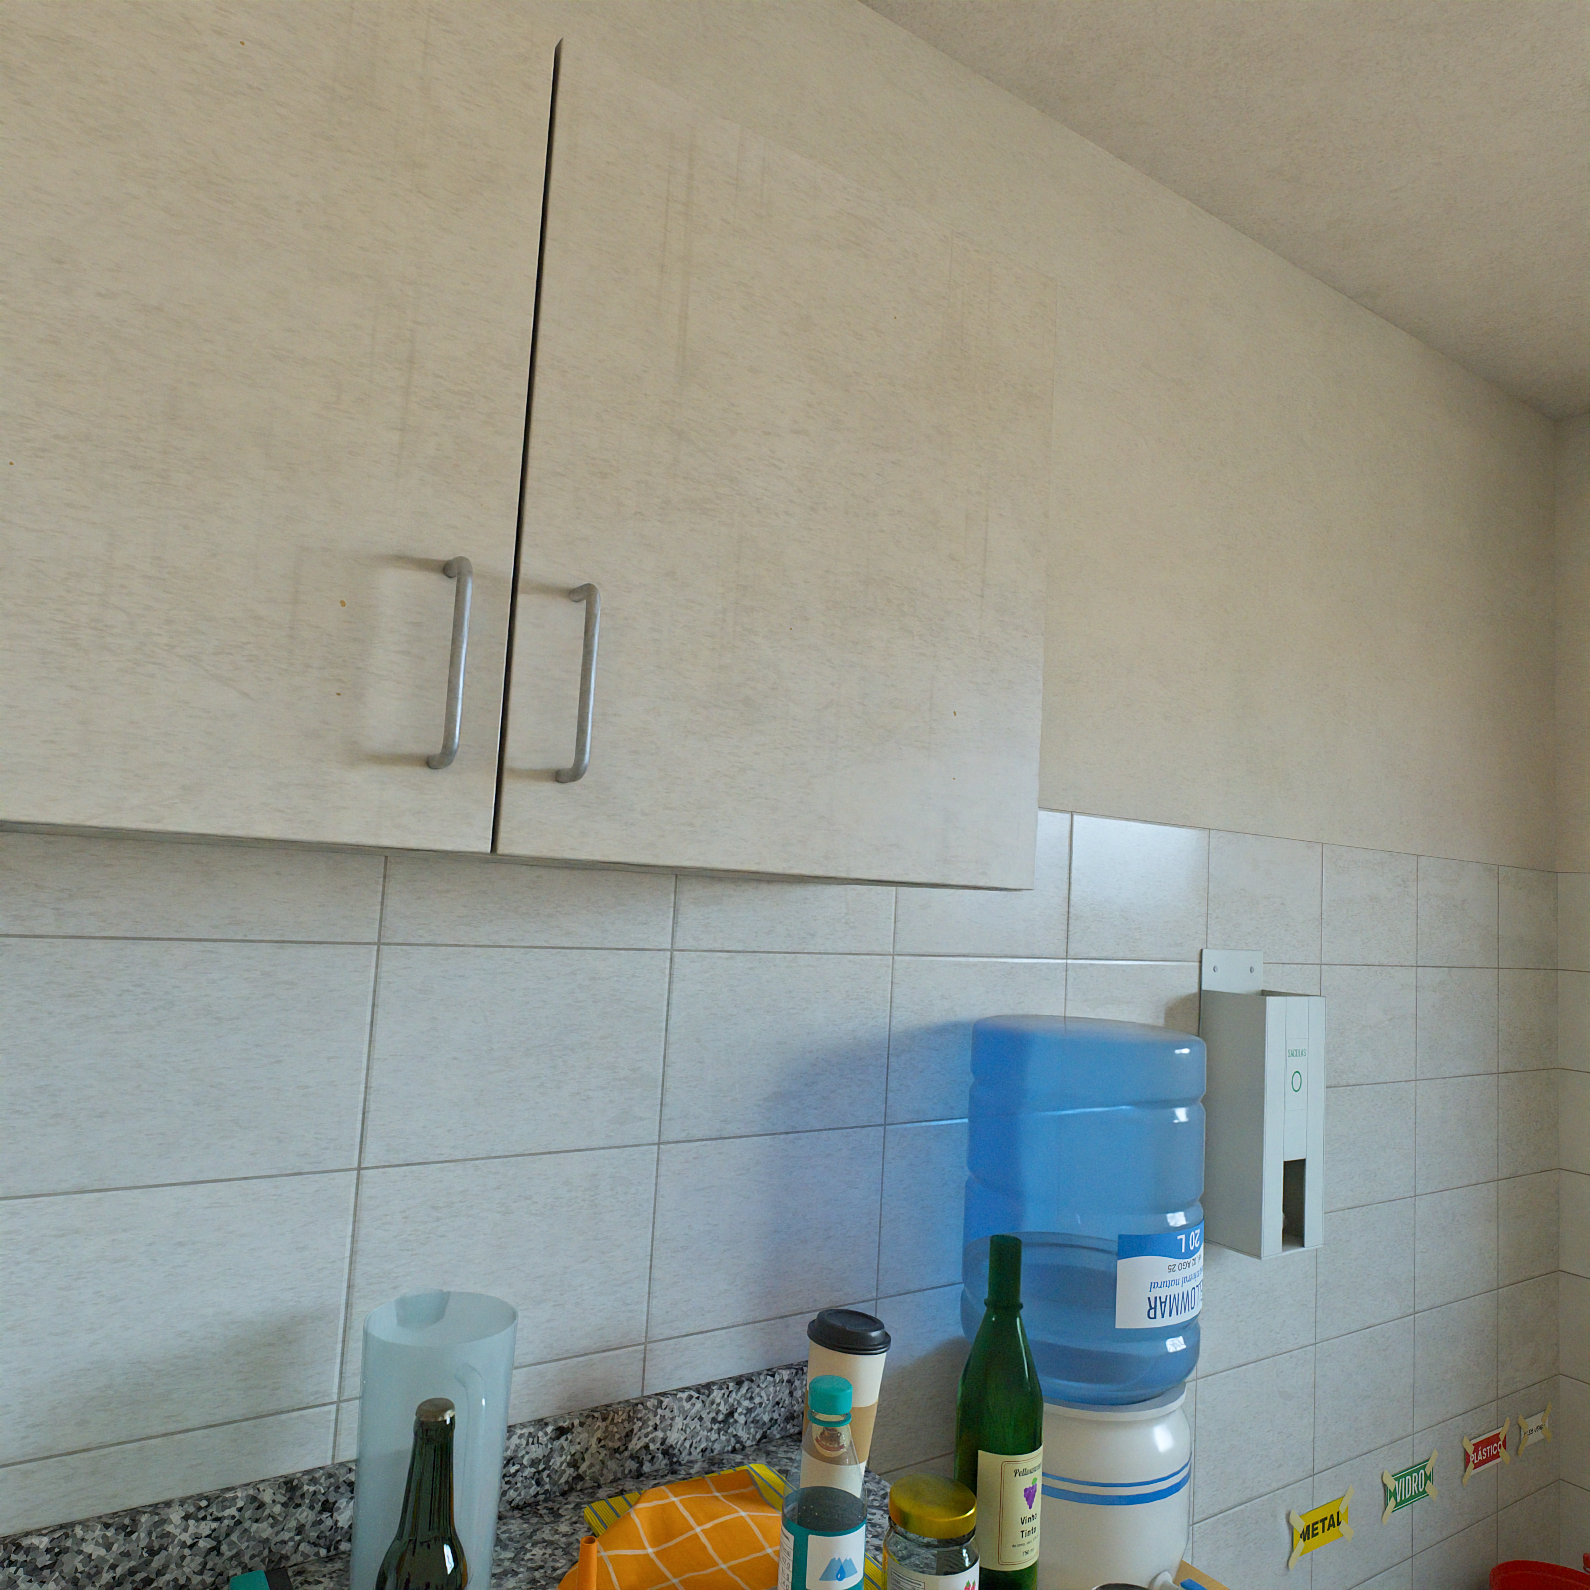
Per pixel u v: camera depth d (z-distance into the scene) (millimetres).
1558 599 2415
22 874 888
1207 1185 1647
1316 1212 1643
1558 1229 2295
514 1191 1097
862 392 971
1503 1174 2178
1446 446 2187
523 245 804
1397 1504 1921
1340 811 1930
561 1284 1119
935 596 1007
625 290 848
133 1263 919
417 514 754
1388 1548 1906
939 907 1413
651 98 867
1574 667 2377
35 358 639
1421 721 2091
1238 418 1815
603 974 1158
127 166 668
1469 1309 2086
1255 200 1756
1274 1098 1598
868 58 1415
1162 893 1652
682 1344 1190
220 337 692
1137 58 1478
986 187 1521
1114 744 1617
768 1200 1256
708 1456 1181
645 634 845
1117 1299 1190
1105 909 1583
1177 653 1704
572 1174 1130
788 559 920
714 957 1231
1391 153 1632
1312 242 1856
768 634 906
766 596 907
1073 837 1553
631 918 1178
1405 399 2108
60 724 638
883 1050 1354
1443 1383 2025
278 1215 980
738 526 895
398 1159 1037
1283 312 1898
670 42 1256
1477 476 2251
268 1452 968
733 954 1244
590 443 827
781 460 921
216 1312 950
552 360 813
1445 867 2106
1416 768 2074
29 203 640
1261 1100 1589
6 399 630
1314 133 1600
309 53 728
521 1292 1096
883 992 1358
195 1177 946
